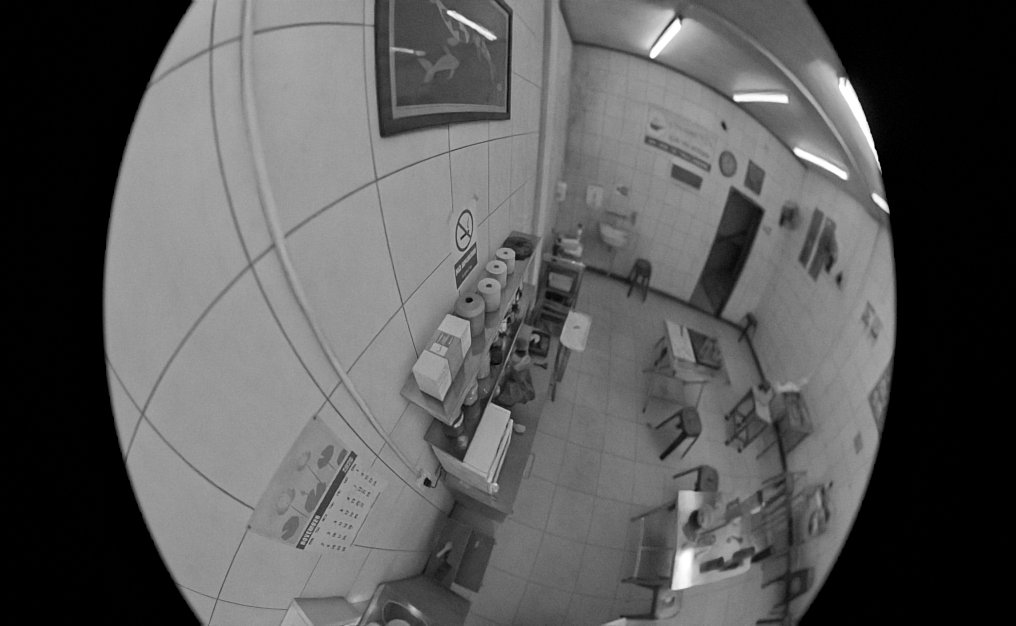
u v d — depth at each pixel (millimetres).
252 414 211
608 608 908
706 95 1647
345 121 294
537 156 1654
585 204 3487
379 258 488
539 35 1031
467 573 1076
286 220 248
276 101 156
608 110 2546
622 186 3060
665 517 1350
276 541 201
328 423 399
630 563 1147
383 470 627
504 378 1543
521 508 1612
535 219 1955
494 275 966
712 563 518
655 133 2393
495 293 873
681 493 957
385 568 659
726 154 1895
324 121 254
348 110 289
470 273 997
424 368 611
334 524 396
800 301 1335
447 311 877
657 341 2898
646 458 1807
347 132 307
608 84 2328
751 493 1093
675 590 646
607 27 1467
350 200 368
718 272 3842
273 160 192
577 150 3078
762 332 2321
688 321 3191
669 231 3029
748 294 2616
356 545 486
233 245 163
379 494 607
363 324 479
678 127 2159
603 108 2562
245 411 197
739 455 1489
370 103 328
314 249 317
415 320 686
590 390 2418
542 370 1590
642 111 2319
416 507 908
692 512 842
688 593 730
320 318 358
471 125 699
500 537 1440
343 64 233
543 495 1685
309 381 344
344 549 422
